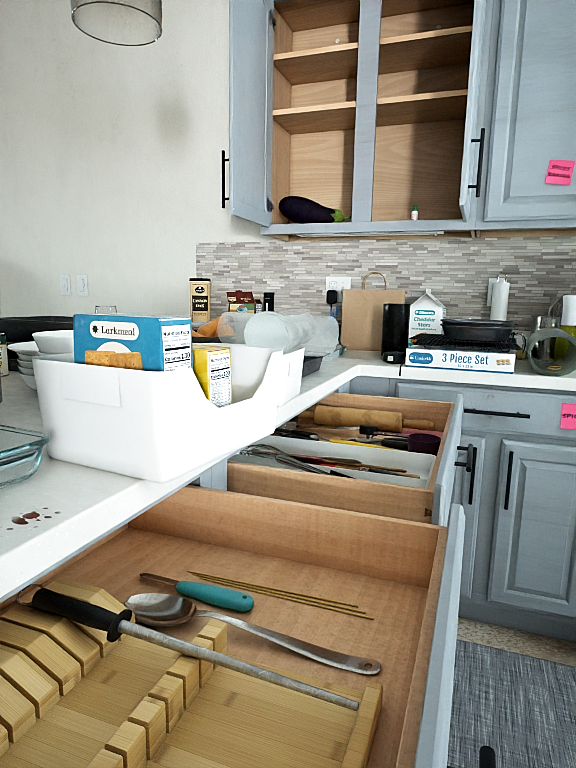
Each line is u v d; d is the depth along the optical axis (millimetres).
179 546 826
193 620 641
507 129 1780
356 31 2185
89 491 606
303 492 915
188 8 2434
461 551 612
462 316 2226
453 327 1700
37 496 588
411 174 2199
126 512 617
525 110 1752
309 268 2424
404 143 2189
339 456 1236
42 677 495
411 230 1958
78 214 2830
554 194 1762
